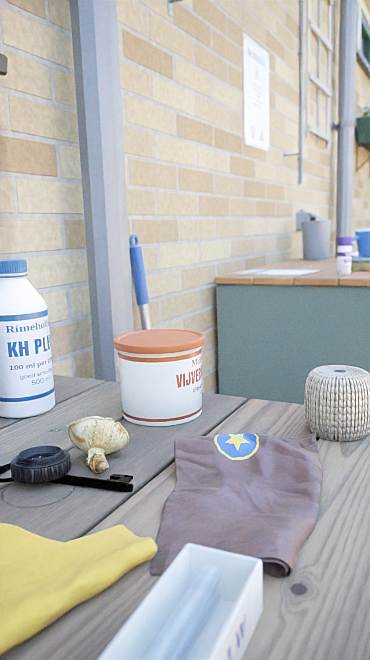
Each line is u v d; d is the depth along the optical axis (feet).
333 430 1.896
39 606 1.027
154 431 2.071
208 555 1.103
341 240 4.606
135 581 1.188
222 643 0.862
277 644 0.996
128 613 1.090
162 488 1.612
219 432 2.038
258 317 4.802
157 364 2.064
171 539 1.317
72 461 1.825
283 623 1.048
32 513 1.494
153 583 1.180
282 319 4.702
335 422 1.879
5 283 2.215
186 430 2.070
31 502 1.555
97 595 1.147
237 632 0.929
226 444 1.677
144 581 1.187
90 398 2.511
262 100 5.896
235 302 4.878
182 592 1.096
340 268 4.659
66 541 1.353
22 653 0.995
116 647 0.861
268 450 1.652
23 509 1.517
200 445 1.690
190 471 1.654
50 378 2.331
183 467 1.664
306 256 6.728
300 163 7.241
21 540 1.341
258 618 1.056
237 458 1.649
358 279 4.313
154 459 1.818
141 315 3.767
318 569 1.208
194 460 1.666
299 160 7.237
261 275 4.871
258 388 4.929
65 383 2.777
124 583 1.183
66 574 1.184
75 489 1.625
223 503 1.439
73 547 1.309
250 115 5.607
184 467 1.663
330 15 8.207
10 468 1.775
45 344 2.285
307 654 0.970
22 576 1.200
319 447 1.869
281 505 1.432
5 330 2.181
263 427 2.073
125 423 2.168
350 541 1.310
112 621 1.069
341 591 1.133
